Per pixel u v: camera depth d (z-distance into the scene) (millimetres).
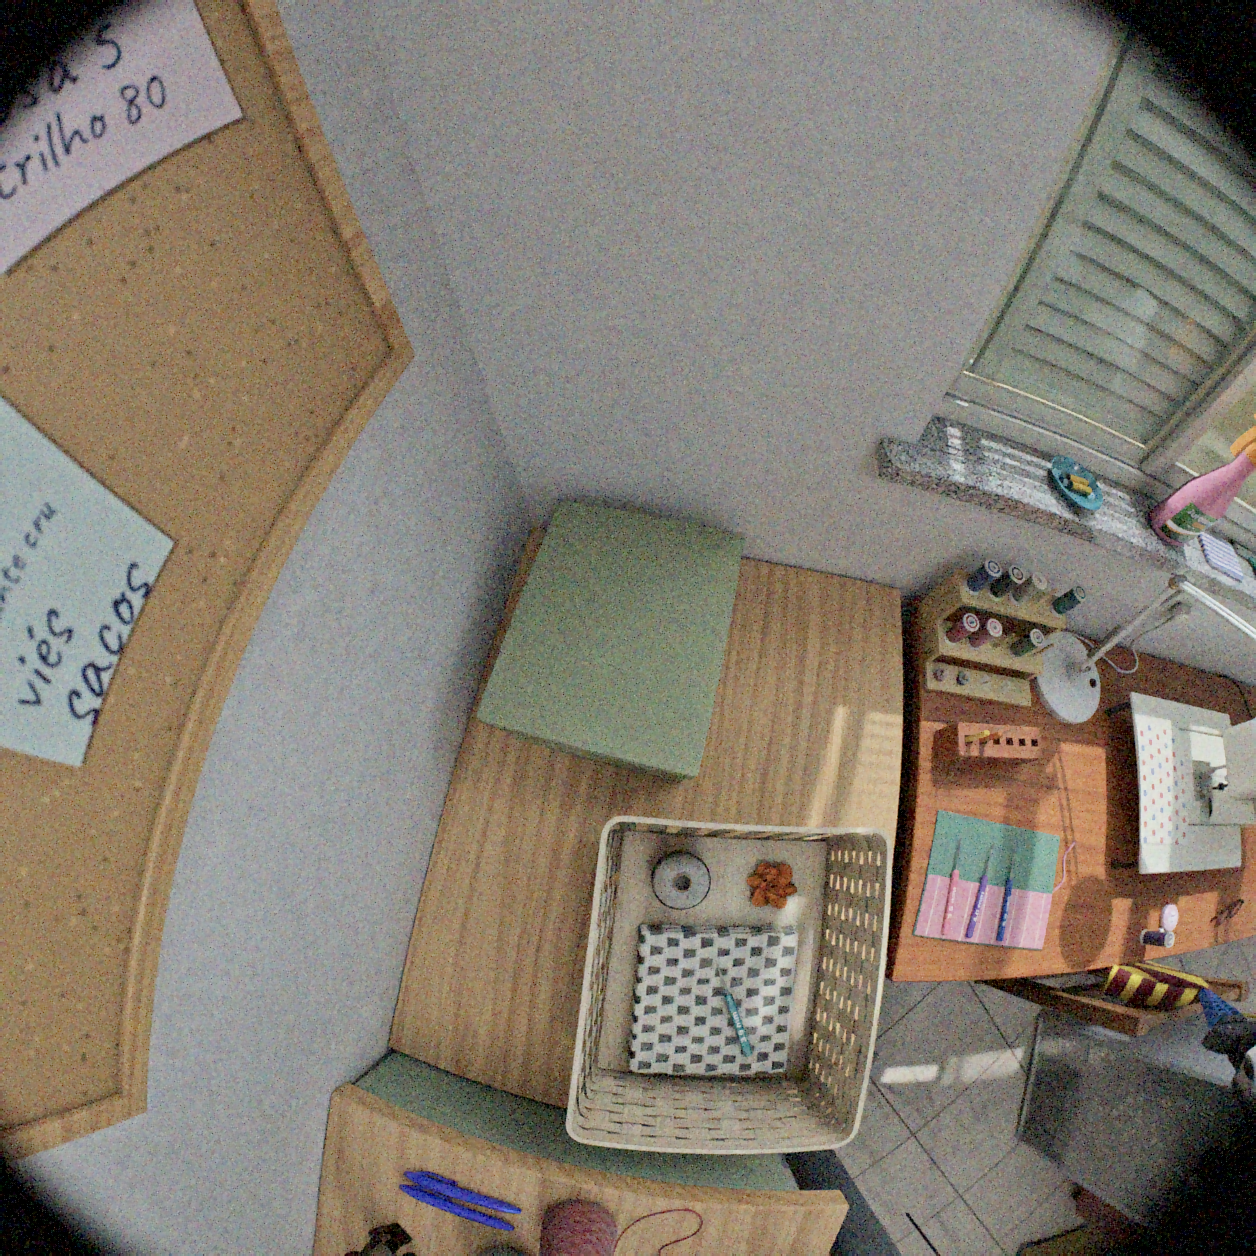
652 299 368
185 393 164
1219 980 295
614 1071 446
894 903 573
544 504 714
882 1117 841
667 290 356
